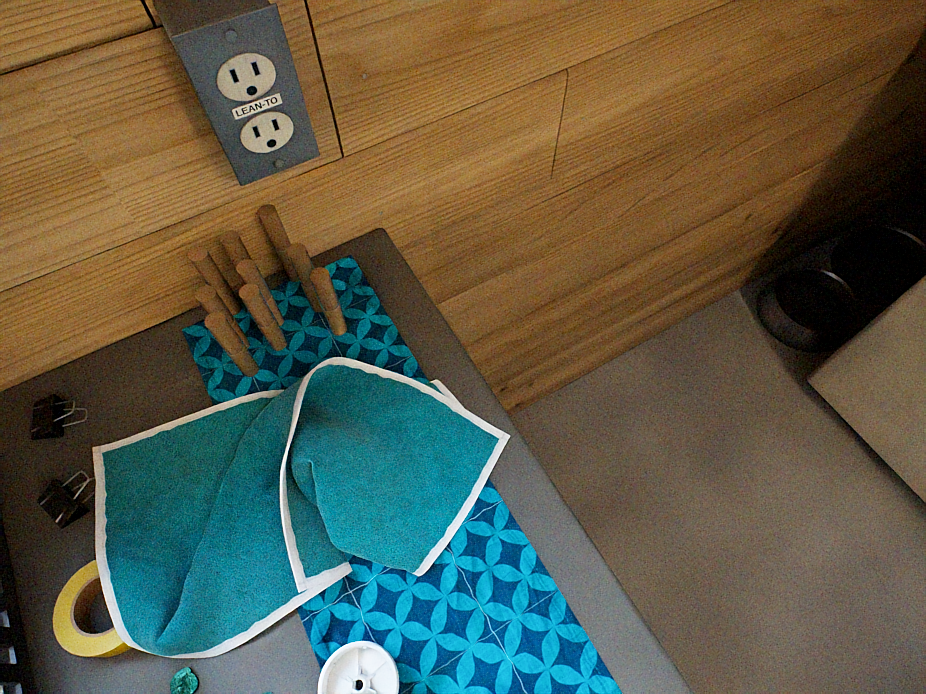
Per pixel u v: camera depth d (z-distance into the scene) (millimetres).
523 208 677
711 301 1399
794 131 907
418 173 542
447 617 401
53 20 312
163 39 346
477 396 482
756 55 684
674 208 890
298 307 521
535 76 525
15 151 352
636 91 618
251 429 453
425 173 547
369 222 559
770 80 751
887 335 1049
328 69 415
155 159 400
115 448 457
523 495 443
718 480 1211
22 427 468
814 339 1327
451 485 443
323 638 394
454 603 405
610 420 1274
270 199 477
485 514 434
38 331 460
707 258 1145
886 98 987
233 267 514
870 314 1407
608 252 889
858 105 949
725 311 1410
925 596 1107
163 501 438
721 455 1237
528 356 1053
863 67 853
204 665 388
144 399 480
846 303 1395
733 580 1118
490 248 707
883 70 896
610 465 1226
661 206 861
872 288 1398
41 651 393
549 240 766
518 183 635
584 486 1204
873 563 1134
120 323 497
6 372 475
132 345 504
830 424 1271
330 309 470
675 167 791
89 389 484
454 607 404
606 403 1294
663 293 1171
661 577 1120
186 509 435
